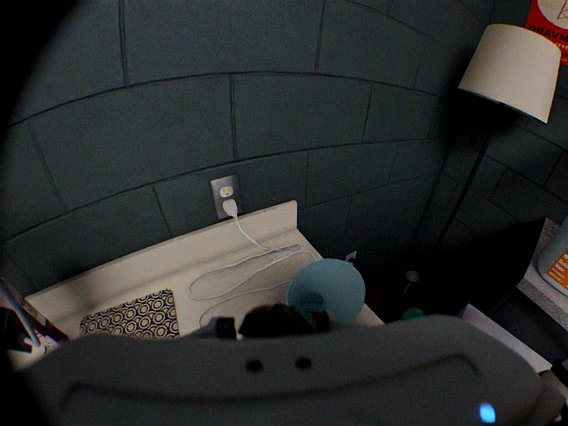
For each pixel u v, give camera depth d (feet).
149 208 1.313
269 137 1.663
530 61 1.524
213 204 1.678
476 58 1.960
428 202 4.481
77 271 1.055
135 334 1.178
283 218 2.206
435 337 0.303
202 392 0.170
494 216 3.465
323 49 1.441
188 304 1.501
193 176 1.434
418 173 3.540
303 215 2.455
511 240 3.328
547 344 1.612
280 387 0.198
